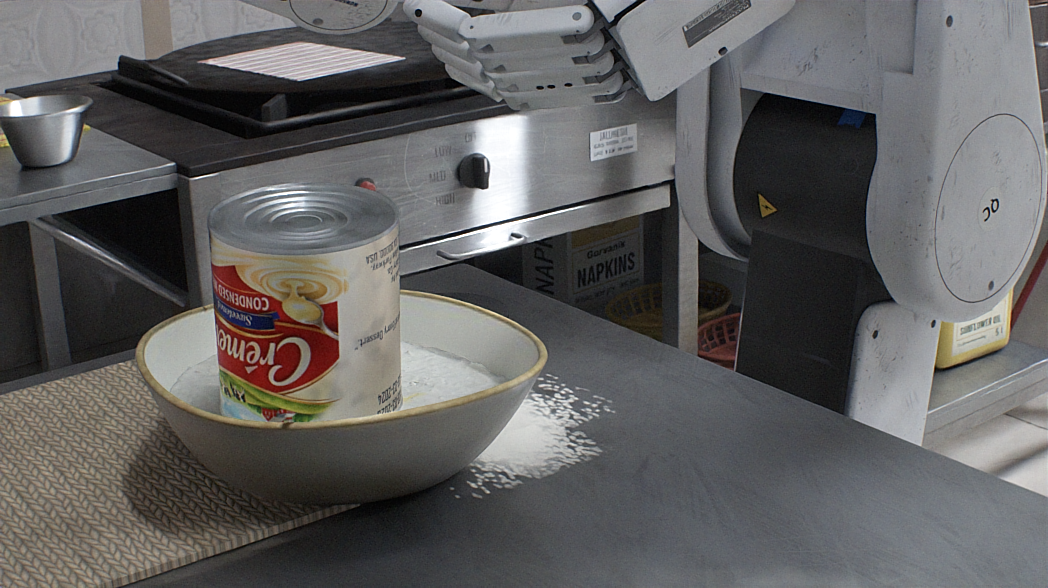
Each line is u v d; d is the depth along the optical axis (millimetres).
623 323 2557
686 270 2251
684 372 799
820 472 680
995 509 637
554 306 903
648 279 2906
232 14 2493
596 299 2753
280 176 1797
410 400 679
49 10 2294
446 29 630
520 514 653
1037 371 2439
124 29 2381
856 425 727
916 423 1051
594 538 630
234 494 668
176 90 2411
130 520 645
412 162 1909
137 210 1886
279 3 984
